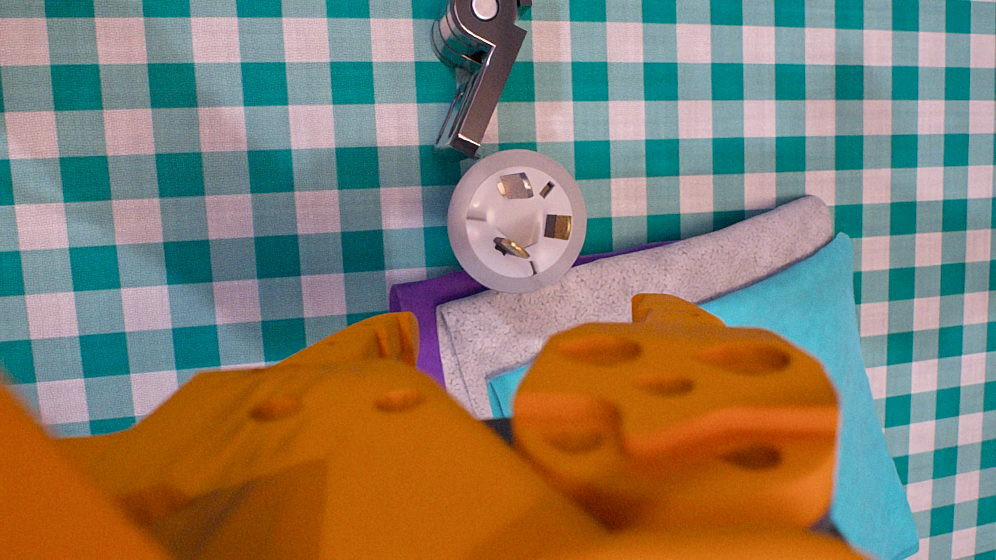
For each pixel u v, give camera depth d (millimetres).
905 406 290
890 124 274
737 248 233
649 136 249
